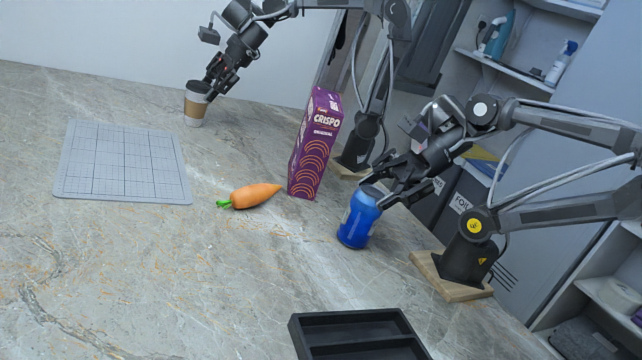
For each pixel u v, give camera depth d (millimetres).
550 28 2135
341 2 921
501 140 2343
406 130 704
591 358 1625
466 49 2314
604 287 1592
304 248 743
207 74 1026
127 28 1087
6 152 698
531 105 712
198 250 645
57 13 1004
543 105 699
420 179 745
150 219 671
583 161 1600
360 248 805
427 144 746
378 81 998
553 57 2114
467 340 672
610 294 1554
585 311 1915
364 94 2180
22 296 477
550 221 660
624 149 576
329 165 1094
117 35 1086
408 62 2104
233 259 654
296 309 605
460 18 2093
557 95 1700
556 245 1671
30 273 508
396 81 2126
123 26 1081
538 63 2180
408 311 686
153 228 655
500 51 2106
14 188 629
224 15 939
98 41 1074
